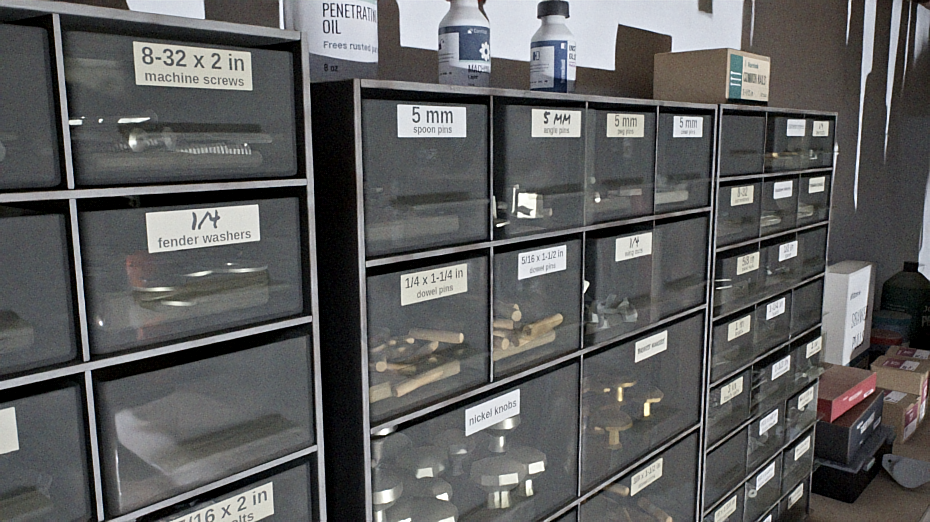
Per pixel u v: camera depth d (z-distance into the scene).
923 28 1.722
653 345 0.570
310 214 0.335
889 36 1.520
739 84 0.719
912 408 1.145
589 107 0.559
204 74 0.291
